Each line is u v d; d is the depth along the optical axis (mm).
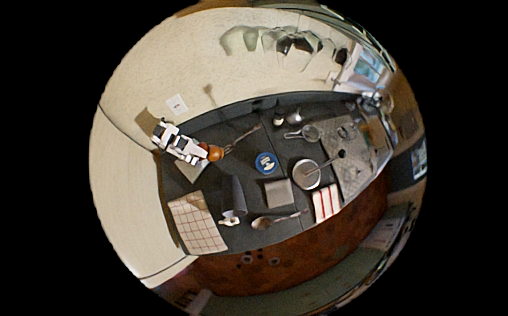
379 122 729
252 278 982
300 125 580
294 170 501
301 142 551
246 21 136
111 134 134
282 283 931
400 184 810
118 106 125
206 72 304
